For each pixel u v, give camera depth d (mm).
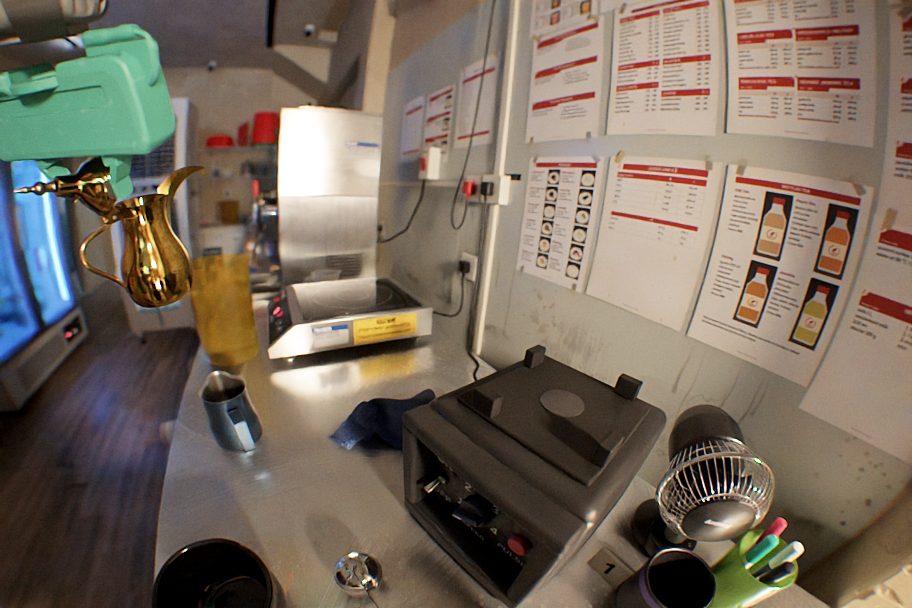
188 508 287
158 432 1151
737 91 317
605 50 488
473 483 230
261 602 198
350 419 503
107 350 1669
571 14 520
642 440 264
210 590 189
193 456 374
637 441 262
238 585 208
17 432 722
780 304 331
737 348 392
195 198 2098
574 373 373
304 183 986
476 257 975
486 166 880
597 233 607
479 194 888
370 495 384
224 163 2864
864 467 202
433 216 1189
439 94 1044
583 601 241
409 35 1216
